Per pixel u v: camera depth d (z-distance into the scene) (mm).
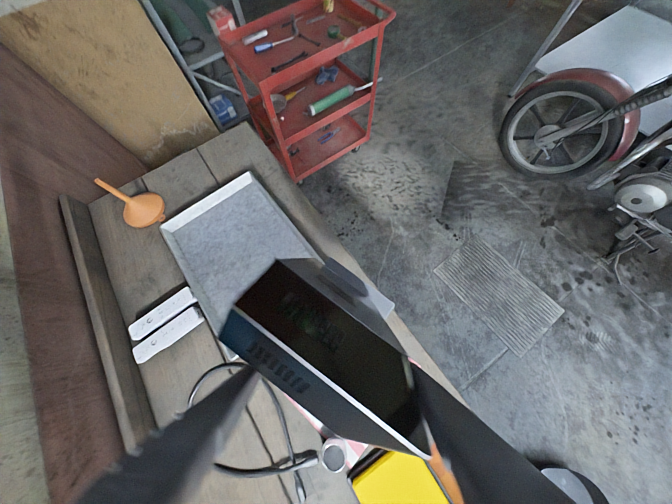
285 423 445
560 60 1651
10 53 822
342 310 127
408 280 1368
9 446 292
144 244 605
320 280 165
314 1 1148
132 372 474
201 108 1357
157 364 496
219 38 1049
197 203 601
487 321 1255
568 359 1176
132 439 400
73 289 500
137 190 671
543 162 1616
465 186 1580
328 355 114
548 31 2136
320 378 109
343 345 118
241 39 1095
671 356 1155
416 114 1847
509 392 1139
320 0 1160
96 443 375
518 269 1355
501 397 1133
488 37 2151
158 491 68
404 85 1976
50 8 818
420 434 109
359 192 1609
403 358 124
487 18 2259
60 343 415
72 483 323
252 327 113
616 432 1059
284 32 1099
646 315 1229
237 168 680
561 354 1186
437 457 413
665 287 1274
